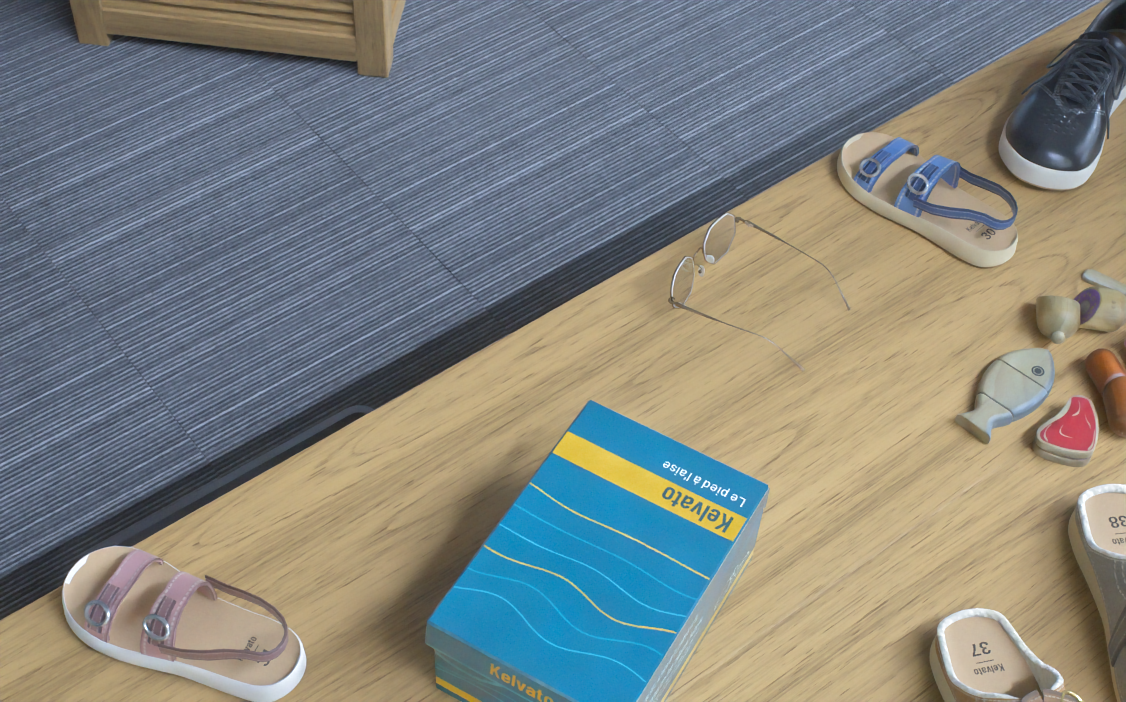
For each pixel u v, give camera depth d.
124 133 2.917
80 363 2.598
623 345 1.618
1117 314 1.621
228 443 2.513
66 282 2.699
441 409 1.562
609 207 2.847
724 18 3.167
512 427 1.552
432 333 2.660
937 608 1.447
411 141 2.930
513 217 2.825
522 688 1.288
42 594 2.341
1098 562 1.426
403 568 1.453
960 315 1.657
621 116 2.989
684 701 1.383
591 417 1.428
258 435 2.524
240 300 2.689
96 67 3.020
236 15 2.974
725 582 1.392
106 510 2.431
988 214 1.715
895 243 1.715
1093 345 1.639
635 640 1.295
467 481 1.512
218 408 2.553
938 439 1.560
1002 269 1.697
